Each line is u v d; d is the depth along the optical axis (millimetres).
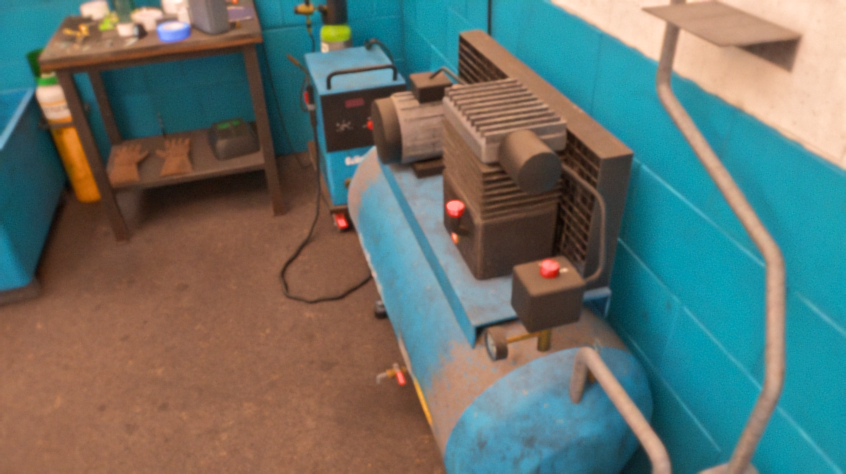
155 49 2296
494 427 1216
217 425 1913
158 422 1926
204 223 2832
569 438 1211
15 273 2291
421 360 1455
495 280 1389
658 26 1227
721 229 1165
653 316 1439
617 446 1269
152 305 2378
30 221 2460
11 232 2259
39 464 1806
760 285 1089
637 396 1283
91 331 2267
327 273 2513
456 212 1304
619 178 1198
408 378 2051
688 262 1277
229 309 2350
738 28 932
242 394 2012
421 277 1556
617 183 1204
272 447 1844
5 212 2239
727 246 1154
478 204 1276
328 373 2078
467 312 1307
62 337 2245
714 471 1119
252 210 2910
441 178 1761
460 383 1299
